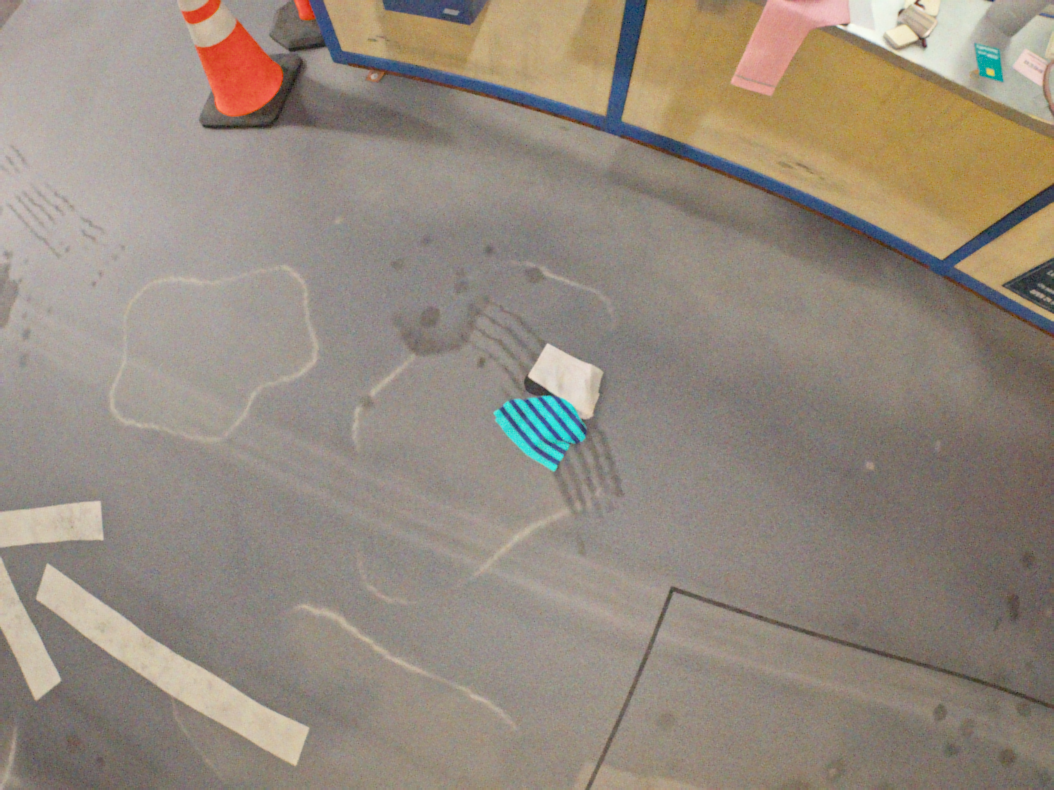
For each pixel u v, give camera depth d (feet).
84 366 5.730
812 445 5.432
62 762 4.800
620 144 6.138
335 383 5.633
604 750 4.874
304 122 6.292
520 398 5.575
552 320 5.727
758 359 5.618
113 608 5.168
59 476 5.467
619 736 4.904
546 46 5.191
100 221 6.123
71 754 4.818
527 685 5.027
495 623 5.152
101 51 6.782
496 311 5.755
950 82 2.791
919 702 4.834
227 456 5.499
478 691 5.021
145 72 6.629
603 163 6.087
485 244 5.905
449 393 5.595
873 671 4.936
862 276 5.794
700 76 4.820
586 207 5.977
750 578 5.186
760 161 5.591
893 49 2.806
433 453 5.481
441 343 5.697
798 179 5.578
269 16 6.734
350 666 5.075
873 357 5.605
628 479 5.403
